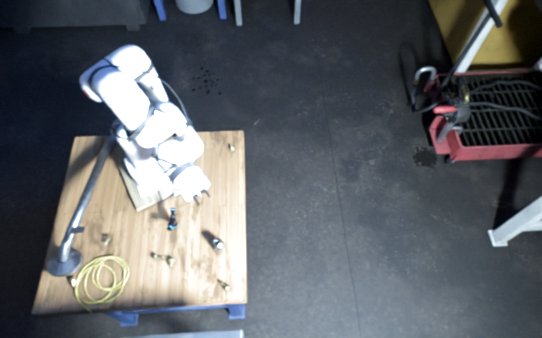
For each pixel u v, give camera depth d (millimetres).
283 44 2550
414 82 2133
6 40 2512
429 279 1796
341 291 1760
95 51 2481
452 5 2418
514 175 2084
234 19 2661
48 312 1113
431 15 2720
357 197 1998
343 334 1670
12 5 2350
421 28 2651
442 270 1818
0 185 1993
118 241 1221
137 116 900
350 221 1931
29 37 2531
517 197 2018
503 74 2175
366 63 2478
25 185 1996
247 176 2047
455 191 2028
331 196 1998
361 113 2275
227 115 2248
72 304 1124
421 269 1818
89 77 887
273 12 2705
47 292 1140
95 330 1659
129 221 1255
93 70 903
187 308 1522
